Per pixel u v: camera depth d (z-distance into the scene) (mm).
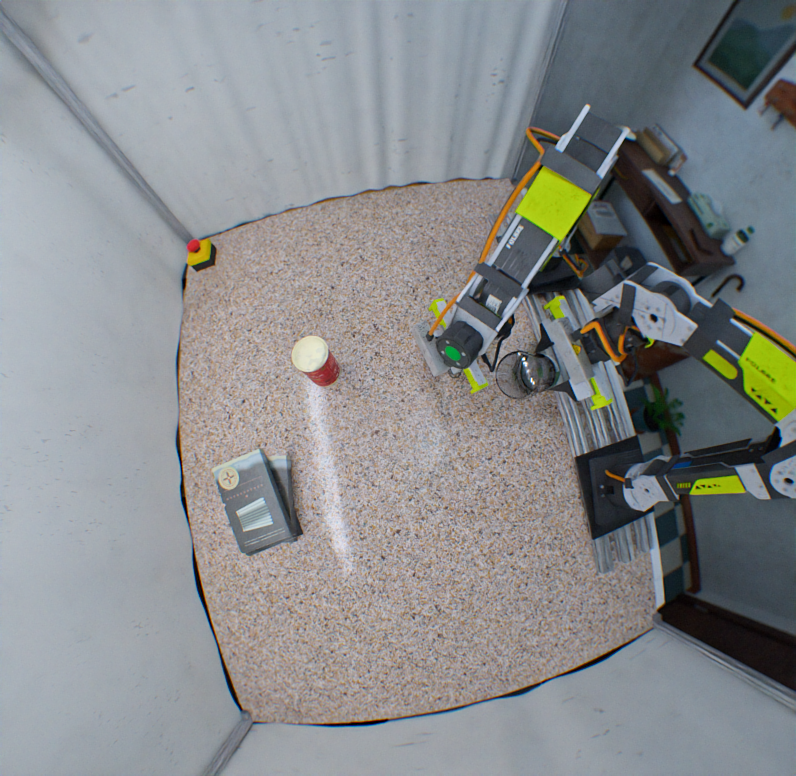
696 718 232
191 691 370
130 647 300
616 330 342
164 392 595
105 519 358
